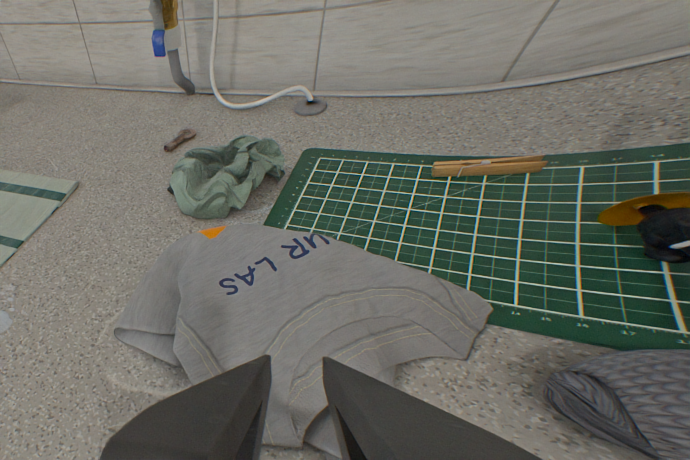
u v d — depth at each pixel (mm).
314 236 348
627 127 436
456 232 382
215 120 618
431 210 406
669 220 334
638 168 396
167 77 710
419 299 316
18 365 373
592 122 450
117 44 713
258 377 116
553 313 317
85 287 426
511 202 395
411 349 307
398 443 73
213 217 459
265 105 619
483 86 527
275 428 277
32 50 810
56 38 765
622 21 484
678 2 475
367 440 85
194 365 307
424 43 527
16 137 701
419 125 509
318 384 285
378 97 571
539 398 283
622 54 496
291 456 279
